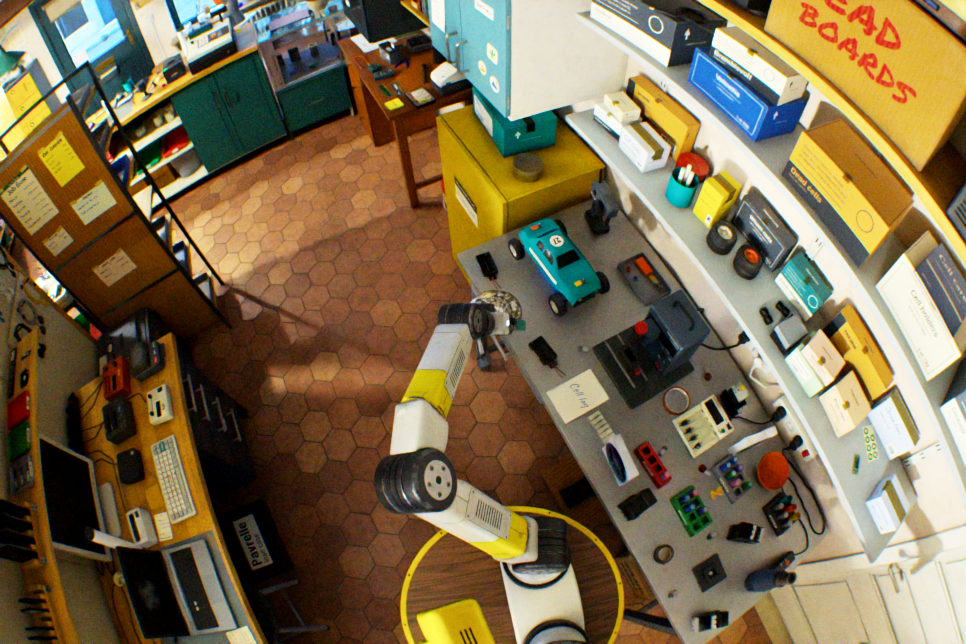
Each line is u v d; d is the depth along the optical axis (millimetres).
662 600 1068
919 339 506
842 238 619
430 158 3067
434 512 709
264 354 2432
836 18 366
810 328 942
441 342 899
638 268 1563
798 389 874
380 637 1754
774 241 964
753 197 1002
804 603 1440
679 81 825
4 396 973
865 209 543
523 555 864
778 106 669
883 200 536
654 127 1199
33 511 787
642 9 801
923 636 685
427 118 3128
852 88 411
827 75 441
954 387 463
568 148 1675
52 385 1349
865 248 574
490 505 824
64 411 1384
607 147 1213
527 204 1612
